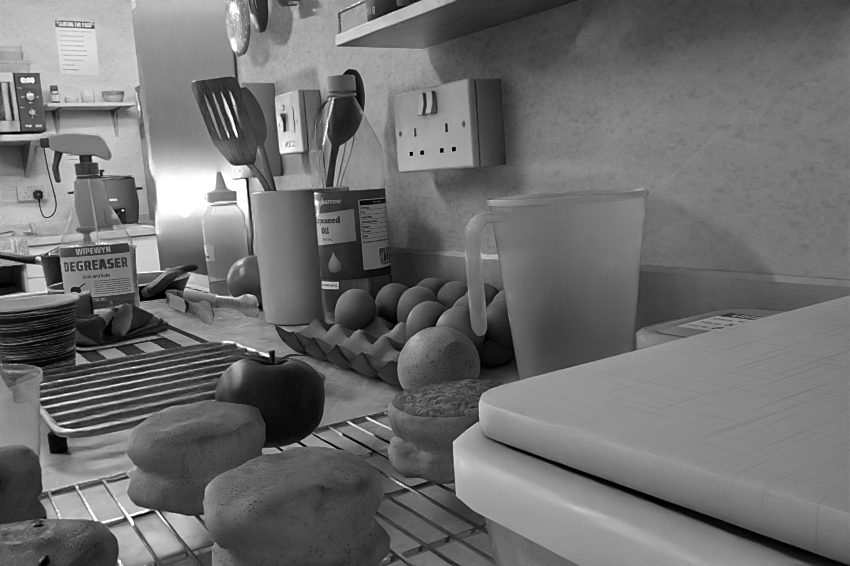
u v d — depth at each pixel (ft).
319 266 3.299
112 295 4.012
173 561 1.185
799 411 0.601
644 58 2.166
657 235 2.206
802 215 1.845
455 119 2.688
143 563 1.276
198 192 5.437
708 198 2.052
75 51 15.384
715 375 0.715
